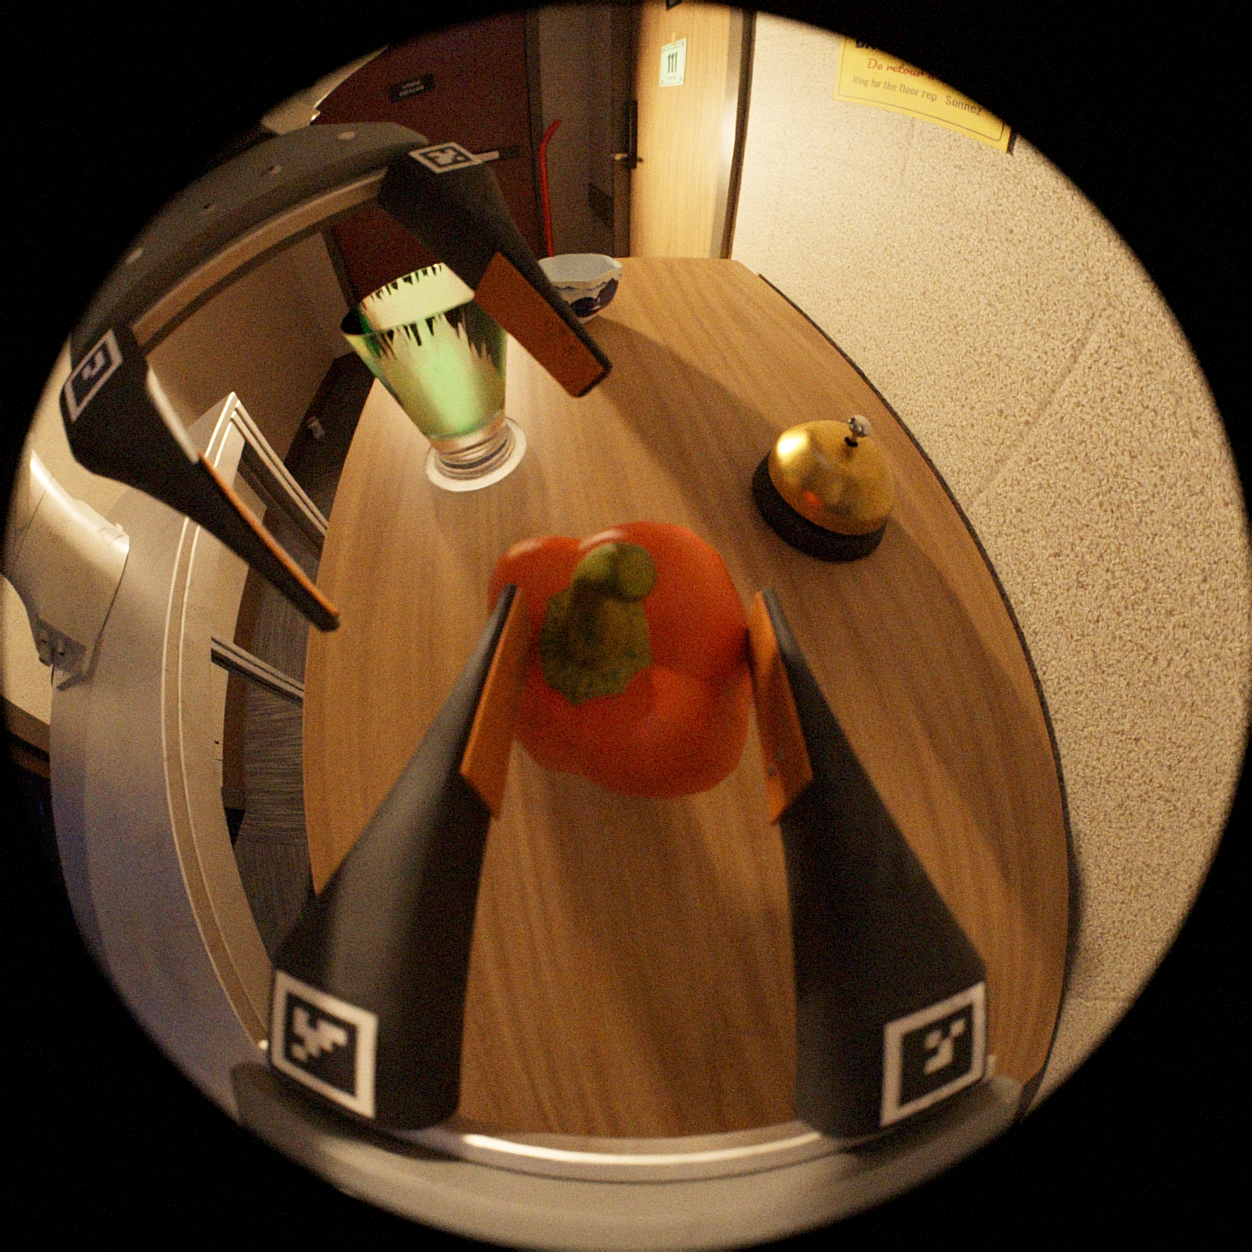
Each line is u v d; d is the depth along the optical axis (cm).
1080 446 12.6
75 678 14.1
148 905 9.2
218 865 14.4
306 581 6.4
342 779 16.7
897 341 25.3
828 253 27.8
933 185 11.9
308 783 16.4
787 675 7.6
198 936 9.6
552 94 69.2
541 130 88.2
